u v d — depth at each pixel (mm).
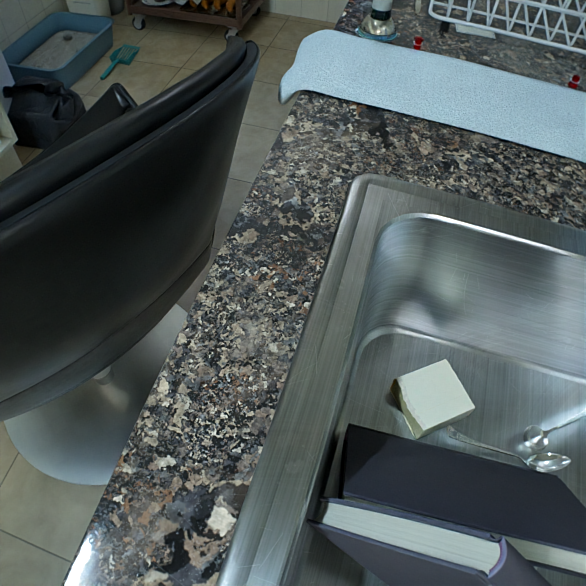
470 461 464
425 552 245
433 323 559
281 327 374
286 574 277
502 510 369
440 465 439
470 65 588
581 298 457
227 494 303
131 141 392
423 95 544
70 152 360
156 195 428
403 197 455
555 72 613
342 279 399
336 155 490
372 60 583
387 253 473
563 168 495
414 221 449
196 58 2244
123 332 652
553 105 547
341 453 498
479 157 498
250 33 2398
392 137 510
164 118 411
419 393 507
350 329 372
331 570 433
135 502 298
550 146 506
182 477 308
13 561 1033
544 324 502
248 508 295
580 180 486
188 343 364
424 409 496
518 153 506
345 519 311
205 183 498
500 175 483
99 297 446
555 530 350
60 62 2146
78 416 1233
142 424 328
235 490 305
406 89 549
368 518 297
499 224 440
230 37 558
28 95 1766
